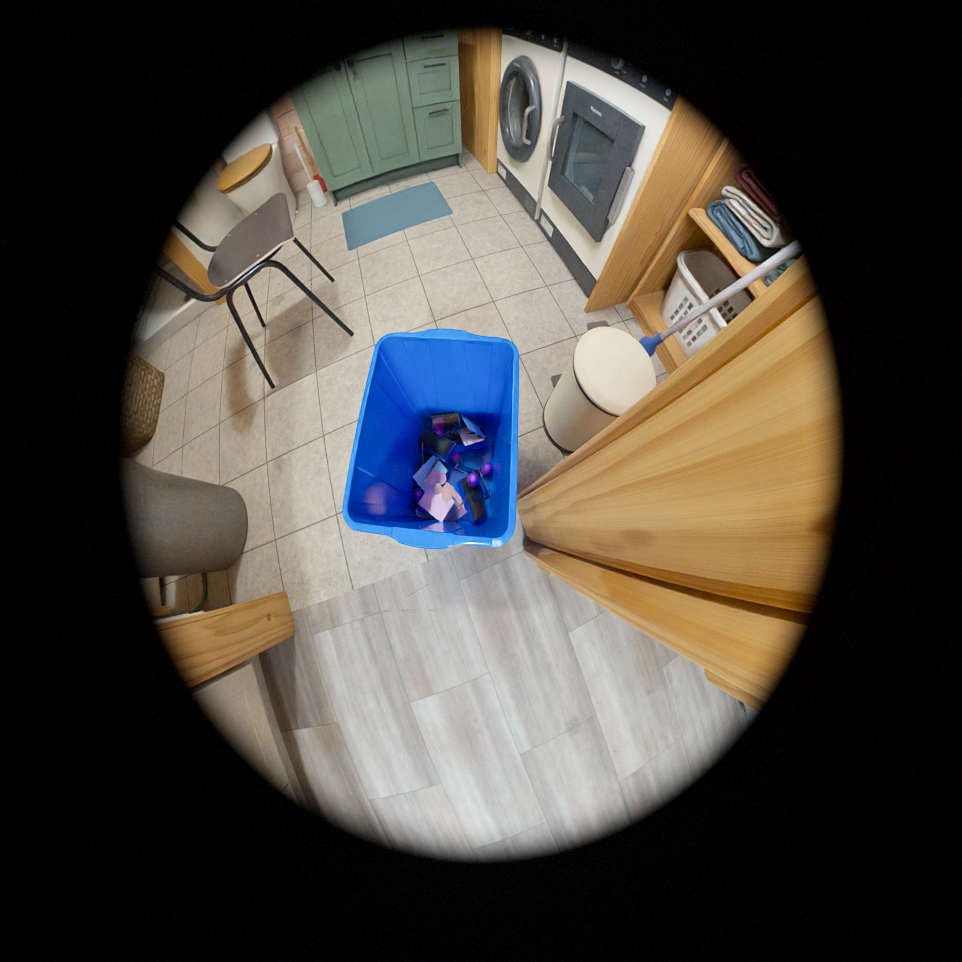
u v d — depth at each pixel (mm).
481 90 1054
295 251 1235
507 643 737
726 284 816
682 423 138
